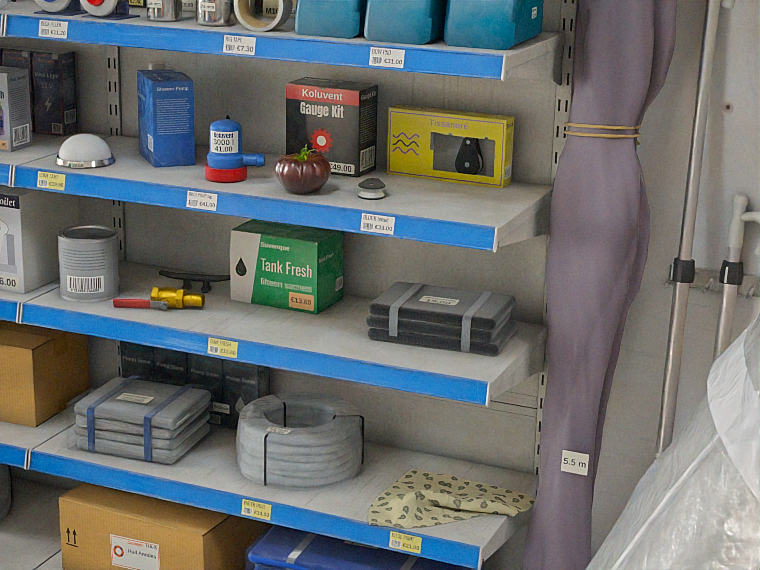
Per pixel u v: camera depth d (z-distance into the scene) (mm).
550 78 2590
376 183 2603
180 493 2817
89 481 2895
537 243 2770
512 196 2628
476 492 2798
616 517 2913
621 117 2532
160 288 2843
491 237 2411
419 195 2620
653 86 2528
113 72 3039
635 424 2842
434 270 2872
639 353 2799
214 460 2925
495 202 2582
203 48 2529
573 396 2645
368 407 3019
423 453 2981
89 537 2964
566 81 2655
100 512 2933
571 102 2666
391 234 2480
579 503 2670
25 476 3450
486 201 2587
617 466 2881
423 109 2733
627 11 2480
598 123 2536
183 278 2956
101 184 2697
